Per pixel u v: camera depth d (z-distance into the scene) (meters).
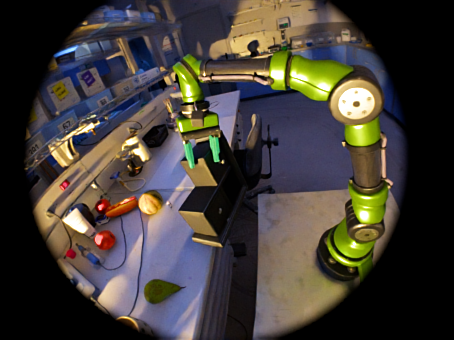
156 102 1.408
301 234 0.571
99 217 0.685
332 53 2.906
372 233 0.311
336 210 0.601
